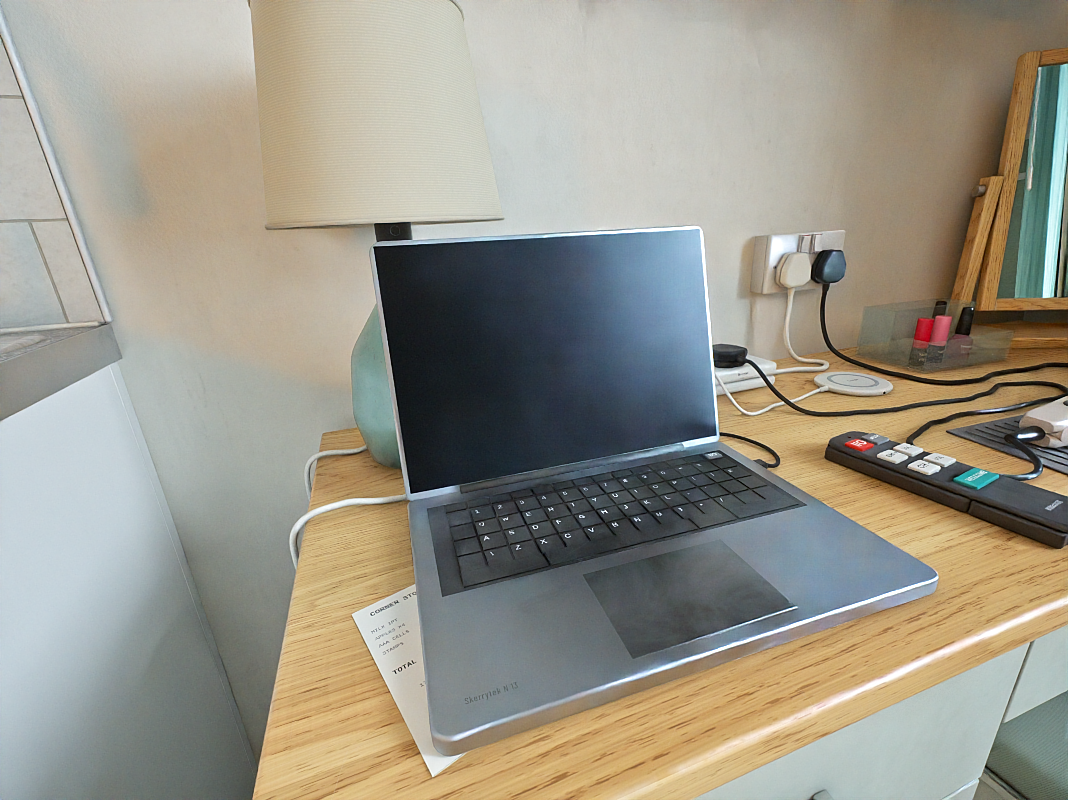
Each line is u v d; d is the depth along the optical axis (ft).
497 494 1.338
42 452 1.264
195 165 1.603
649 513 1.217
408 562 1.150
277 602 2.158
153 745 1.547
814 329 2.745
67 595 1.272
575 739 0.738
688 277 1.527
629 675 0.786
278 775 0.711
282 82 1.145
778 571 0.999
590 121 1.984
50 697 1.166
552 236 1.395
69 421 1.388
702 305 1.548
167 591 1.776
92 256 1.586
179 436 1.828
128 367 1.709
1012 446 1.541
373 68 1.122
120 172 1.547
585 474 1.424
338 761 0.725
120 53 1.467
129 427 1.697
